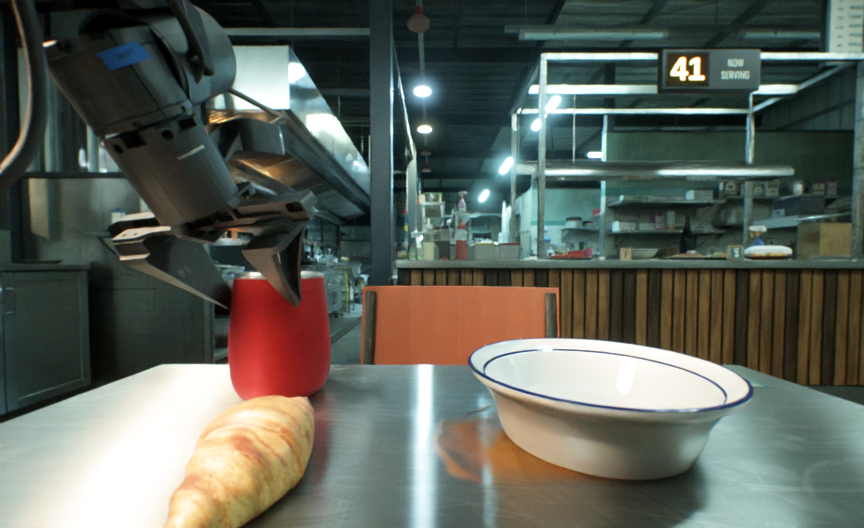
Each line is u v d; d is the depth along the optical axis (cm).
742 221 437.1
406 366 44.4
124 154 21.8
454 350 73.6
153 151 22.0
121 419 29.1
